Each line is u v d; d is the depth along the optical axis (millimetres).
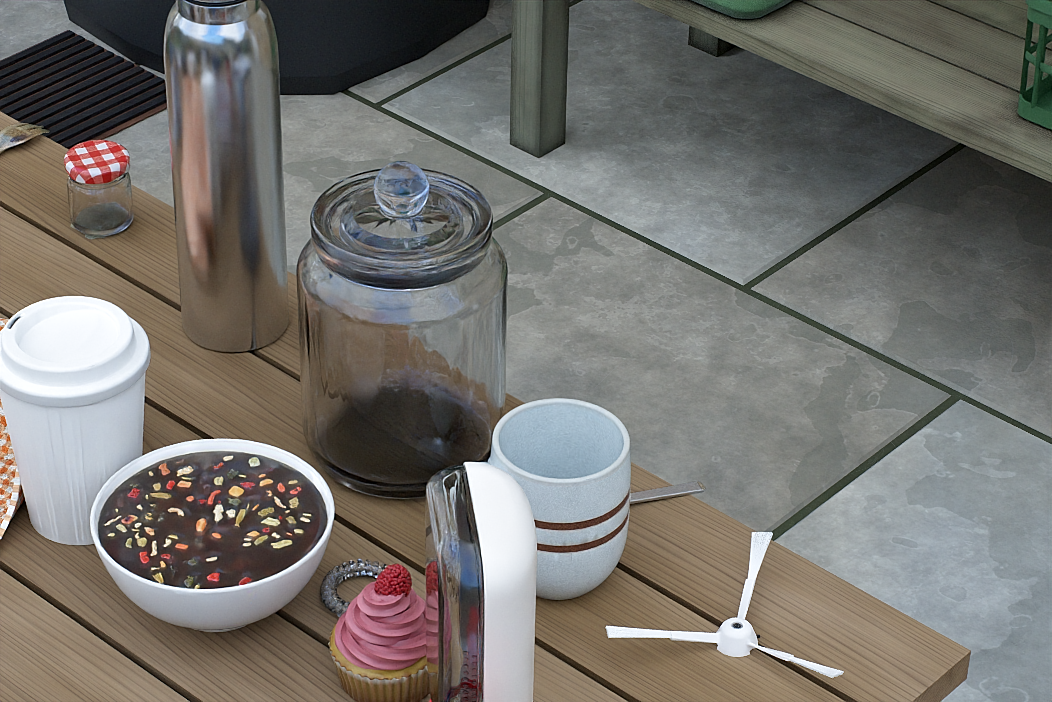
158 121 3438
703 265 3195
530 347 3047
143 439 1701
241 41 1650
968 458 2892
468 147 3402
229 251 1730
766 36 3027
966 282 3167
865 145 3417
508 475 1385
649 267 3184
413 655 1483
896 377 3012
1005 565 2748
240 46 1650
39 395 1535
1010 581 2727
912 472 2870
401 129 3432
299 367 1767
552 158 3379
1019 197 3322
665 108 3484
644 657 1543
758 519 2803
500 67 3564
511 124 3385
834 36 3030
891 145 3418
